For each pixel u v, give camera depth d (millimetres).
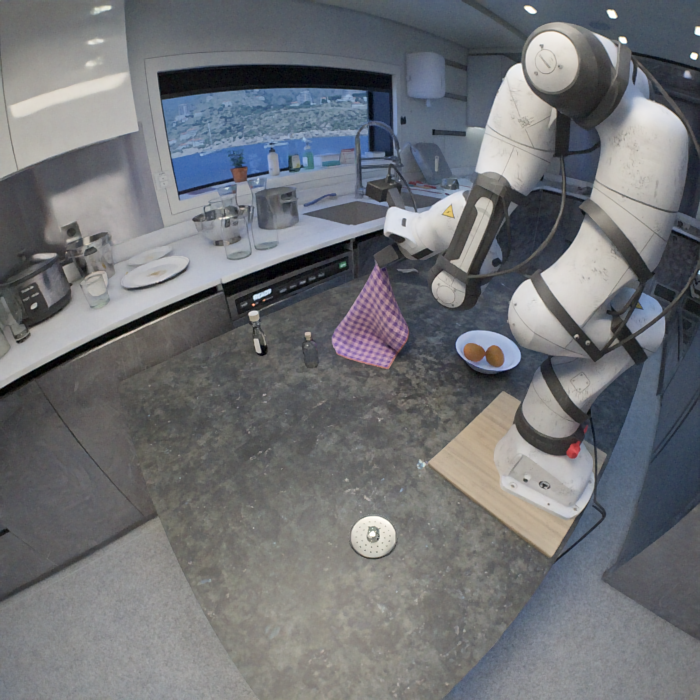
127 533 1191
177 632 875
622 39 1043
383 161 2130
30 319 857
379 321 866
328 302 1195
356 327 932
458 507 551
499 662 746
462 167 2708
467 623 383
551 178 2932
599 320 347
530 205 2481
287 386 847
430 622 393
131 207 1253
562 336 372
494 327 1012
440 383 823
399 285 1278
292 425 741
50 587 908
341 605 428
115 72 726
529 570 433
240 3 1043
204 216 1342
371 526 512
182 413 781
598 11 840
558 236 2640
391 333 853
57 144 723
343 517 555
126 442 1020
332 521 550
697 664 407
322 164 1891
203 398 823
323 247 1304
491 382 811
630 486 1184
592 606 815
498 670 723
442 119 2279
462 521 528
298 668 347
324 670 344
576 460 483
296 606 428
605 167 266
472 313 1087
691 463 708
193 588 444
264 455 675
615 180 257
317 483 616
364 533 525
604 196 279
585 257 328
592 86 204
